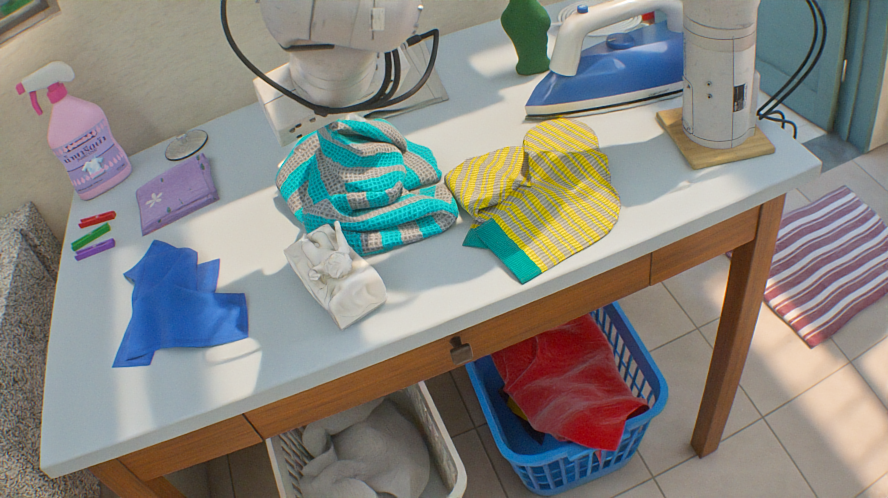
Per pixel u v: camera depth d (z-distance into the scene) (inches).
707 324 61.03
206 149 40.49
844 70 69.97
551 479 48.50
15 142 39.23
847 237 63.91
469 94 38.49
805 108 78.64
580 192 30.29
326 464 49.41
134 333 28.89
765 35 79.62
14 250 38.05
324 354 26.83
